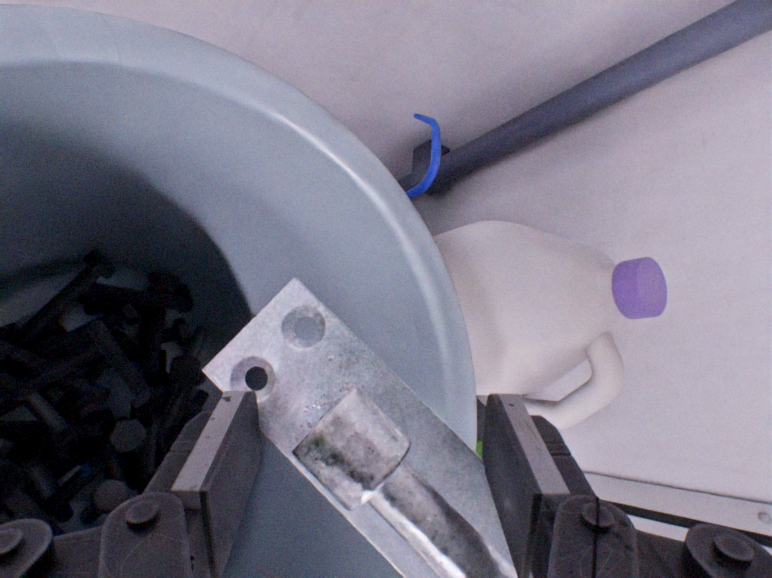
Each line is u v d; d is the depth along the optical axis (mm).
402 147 724
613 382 340
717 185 430
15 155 205
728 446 384
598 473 464
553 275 345
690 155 454
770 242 389
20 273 352
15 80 163
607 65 523
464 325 246
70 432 299
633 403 451
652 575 77
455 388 240
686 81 472
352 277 273
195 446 99
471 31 495
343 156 219
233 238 310
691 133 458
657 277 332
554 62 526
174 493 88
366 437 100
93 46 165
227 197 270
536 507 89
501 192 646
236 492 106
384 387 129
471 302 370
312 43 533
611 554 75
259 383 390
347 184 229
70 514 353
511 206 626
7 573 70
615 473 451
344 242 260
